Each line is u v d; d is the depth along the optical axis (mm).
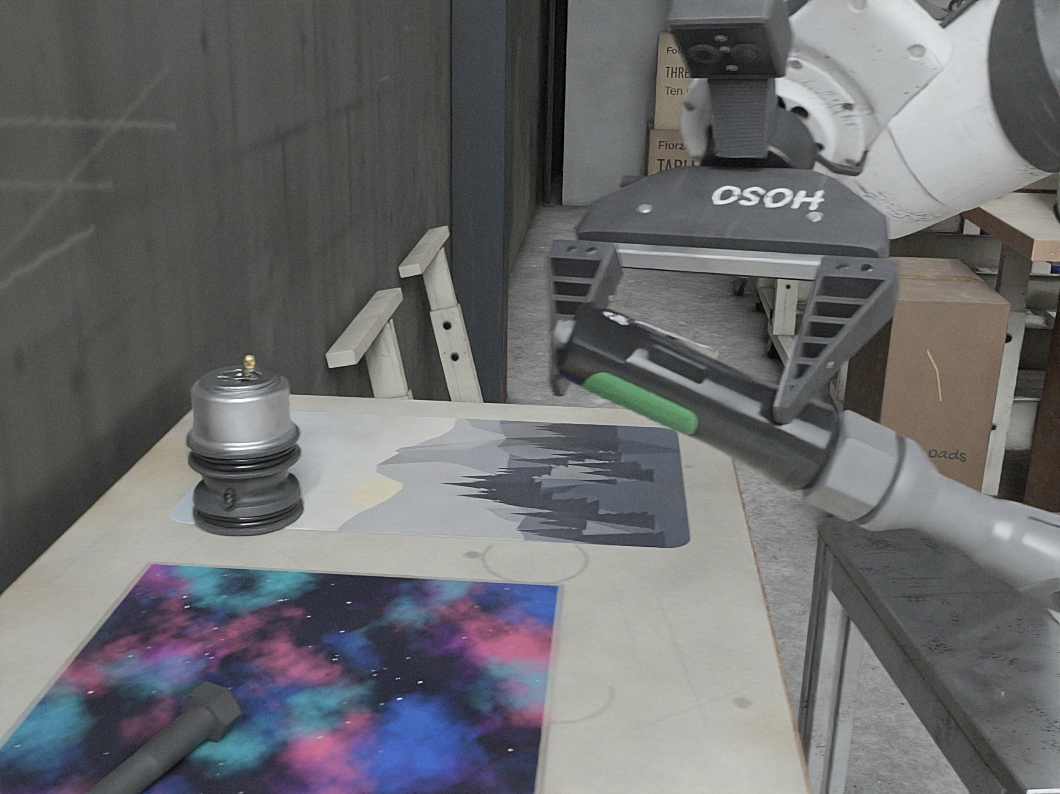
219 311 1372
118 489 1013
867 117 533
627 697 730
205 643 772
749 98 502
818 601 1084
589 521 967
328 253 1886
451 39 3127
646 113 6626
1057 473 2467
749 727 702
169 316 1217
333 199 1904
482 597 838
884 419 2350
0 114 867
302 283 1736
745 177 521
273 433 923
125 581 858
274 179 1570
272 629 791
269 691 722
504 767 656
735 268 501
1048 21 538
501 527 953
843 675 1086
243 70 1422
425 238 2776
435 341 3090
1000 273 2499
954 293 2320
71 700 708
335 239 1930
